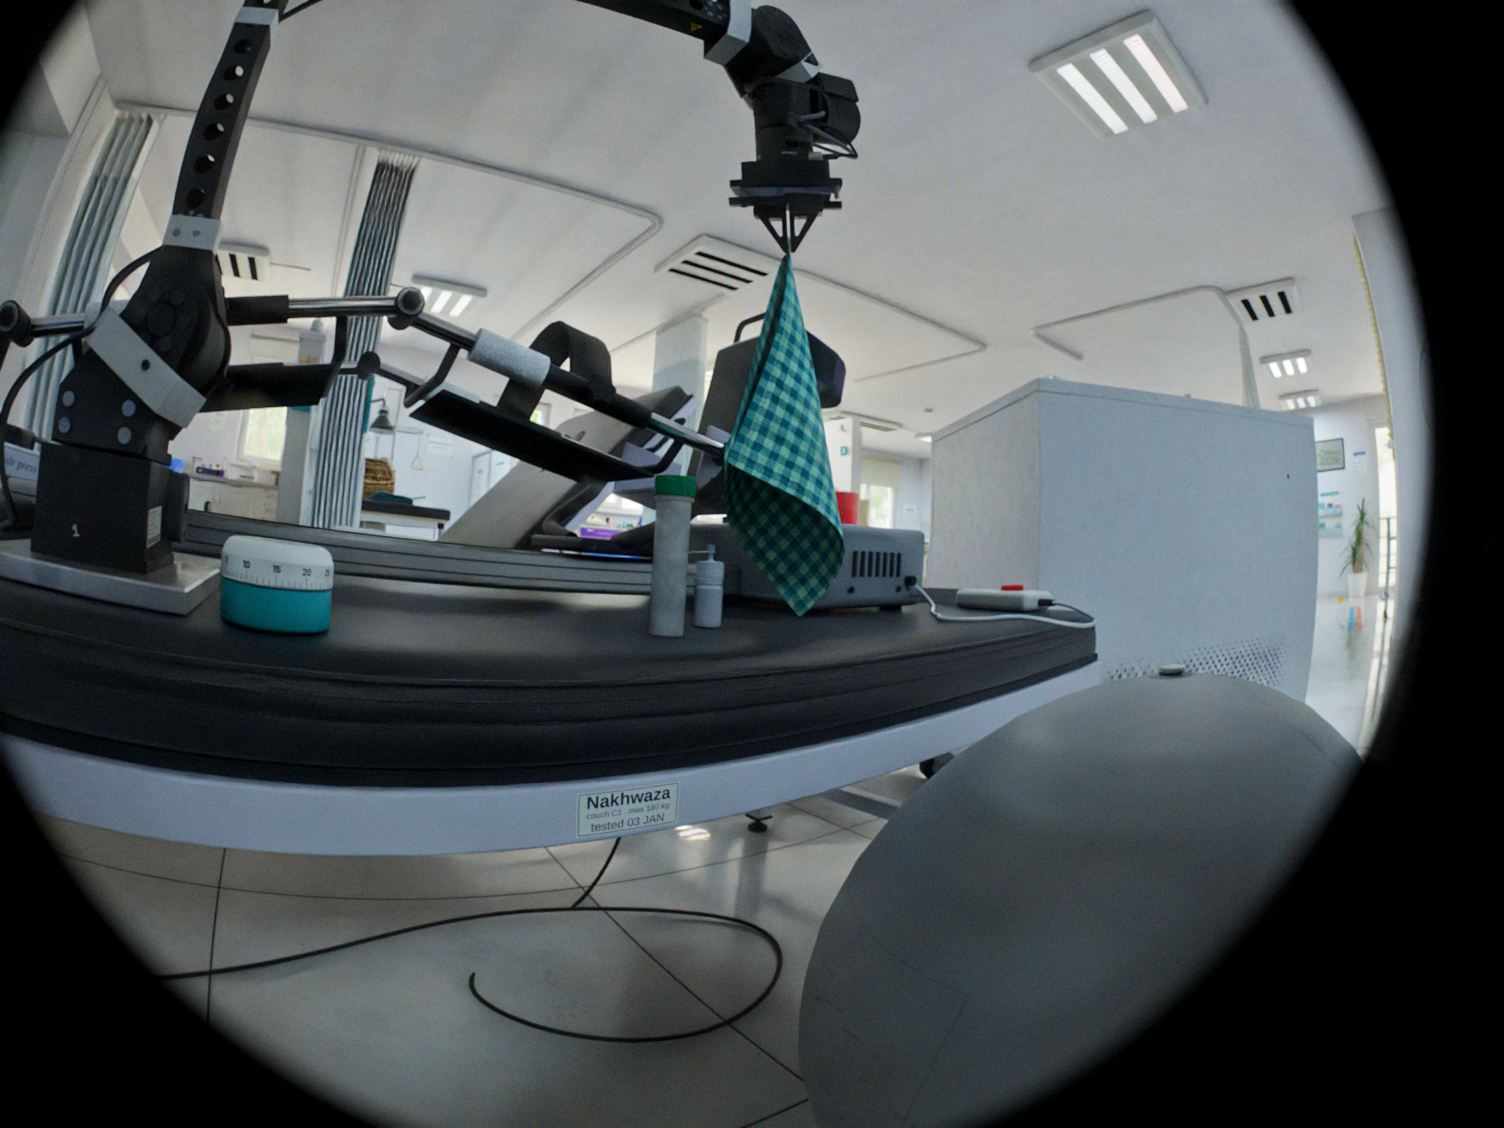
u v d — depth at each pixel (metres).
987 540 1.337
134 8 1.571
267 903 0.641
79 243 2.059
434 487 6.787
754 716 0.415
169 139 2.605
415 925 0.712
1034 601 0.772
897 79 2.388
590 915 0.835
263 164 3.051
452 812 0.300
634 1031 0.544
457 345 0.597
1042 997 0.193
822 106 0.603
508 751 0.323
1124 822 0.243
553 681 0.348
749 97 0.595
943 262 4.064
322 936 0.611
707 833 1.213
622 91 2.651
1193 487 1.112
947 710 0.547
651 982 0.659
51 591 0.228
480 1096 0.383
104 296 0.294
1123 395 1.144
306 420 2.821
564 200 3.670
